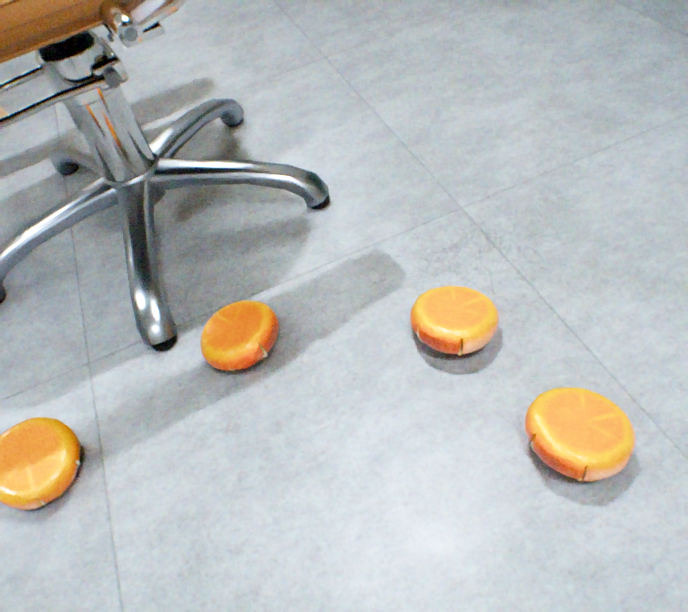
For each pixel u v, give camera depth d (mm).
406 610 579
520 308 791
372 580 602
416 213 946
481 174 981
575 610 556
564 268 823
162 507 692
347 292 861
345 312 837
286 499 673
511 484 642
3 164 1259
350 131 1124
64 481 702
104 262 995
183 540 662
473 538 612
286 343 819
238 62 1382
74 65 798
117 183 942
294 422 736
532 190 935
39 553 680
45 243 1056
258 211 1015
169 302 908
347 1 1499
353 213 971
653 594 554
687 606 543
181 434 752
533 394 707
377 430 710
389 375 757
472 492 643
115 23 565
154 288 831
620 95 1057
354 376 765
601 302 776
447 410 712
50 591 650
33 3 579
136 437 760
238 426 745
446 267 860
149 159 948
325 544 633
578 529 601
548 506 621
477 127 1066
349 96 1205
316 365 786
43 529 699
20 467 700
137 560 656
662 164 925
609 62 1130
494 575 587
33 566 672
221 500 685
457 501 640
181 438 748
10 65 1590
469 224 910
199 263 954
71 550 676
